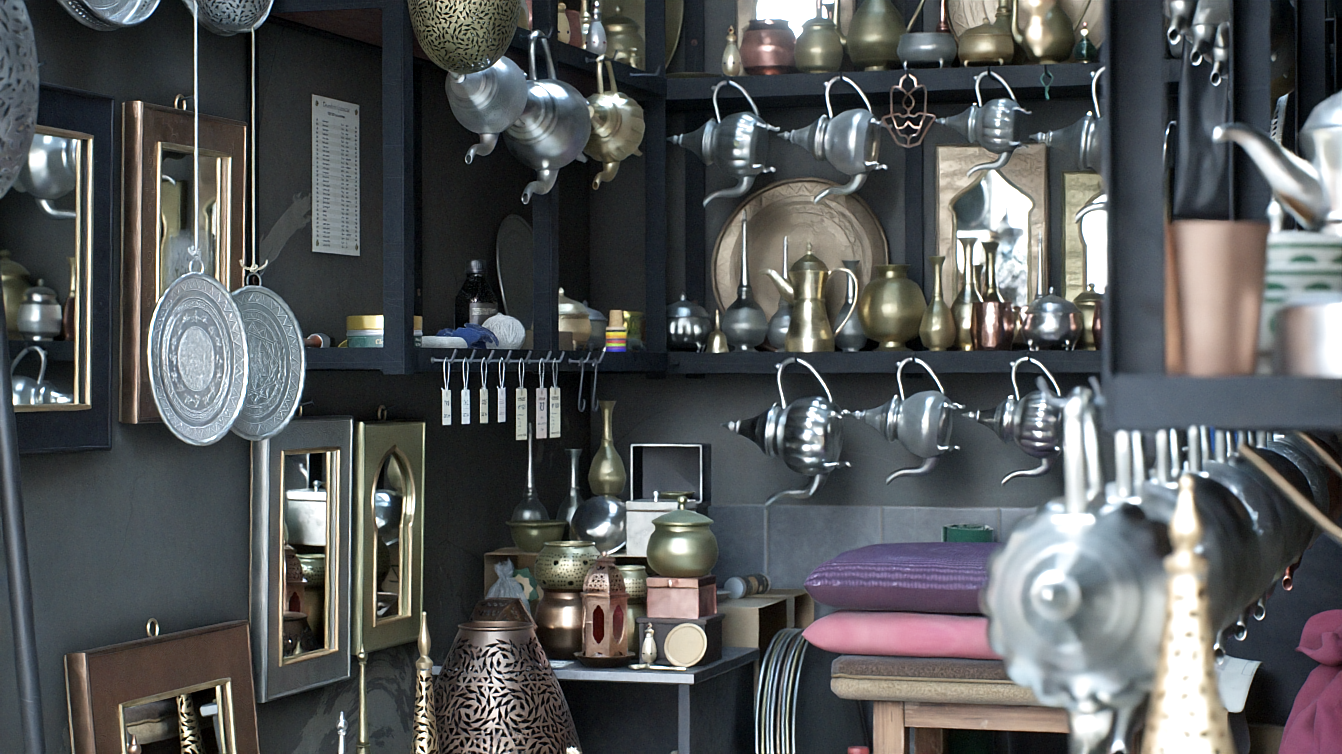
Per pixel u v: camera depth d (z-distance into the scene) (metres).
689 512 3.851
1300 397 1.327
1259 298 1.395
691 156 4.528
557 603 3.879
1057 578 1.421
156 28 3.105
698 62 4.524
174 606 3.144
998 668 3.742
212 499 3.238
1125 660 1.487
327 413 3.558
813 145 4.179
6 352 2.537
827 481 4.467
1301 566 3.921
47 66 2.871
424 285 3.883
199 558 3.205
